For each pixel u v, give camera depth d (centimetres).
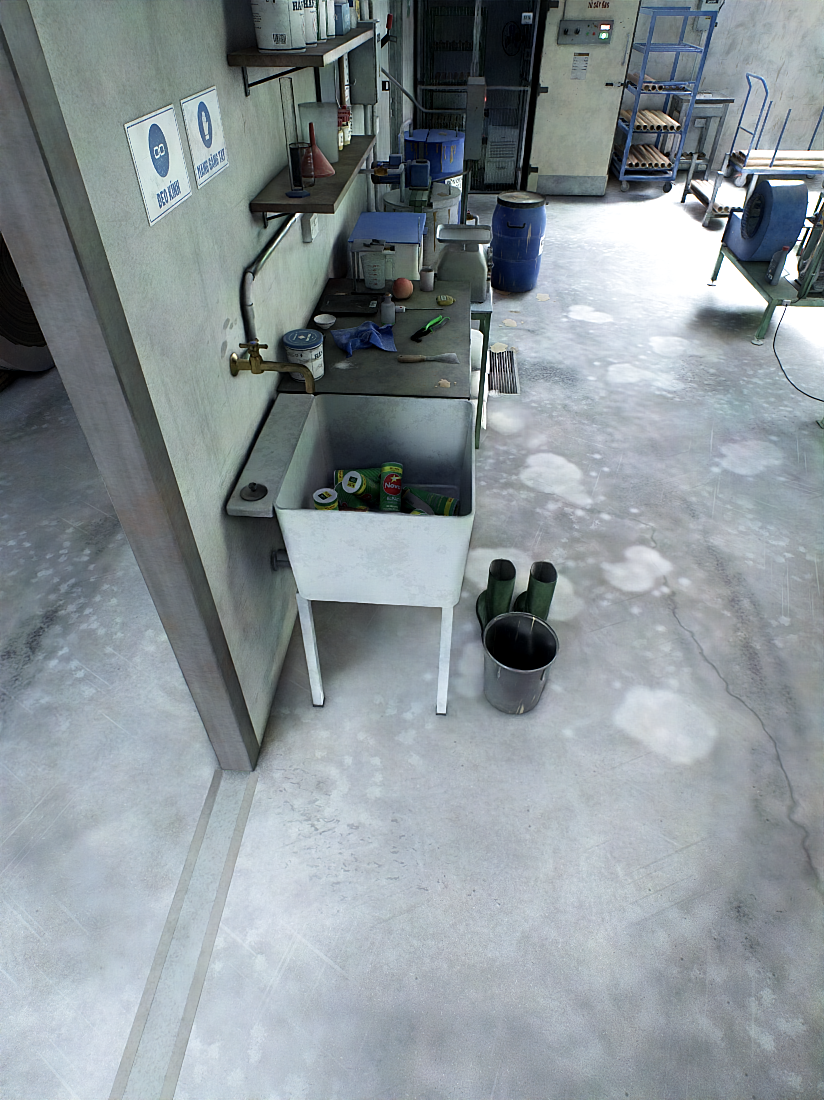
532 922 160.3
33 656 223.2
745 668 218.9
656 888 166.3
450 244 274.3
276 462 162.9
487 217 627.1
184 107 120.0
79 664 220.6
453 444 196.2
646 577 252.1
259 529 183.9
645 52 612.6
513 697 197.7
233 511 150.0
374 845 174.6
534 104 649.1
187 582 134.2
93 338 97.3
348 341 210.4
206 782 188.3
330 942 157.1
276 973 152.2
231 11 141.7
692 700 209.3
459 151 402.5
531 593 204.5
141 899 164.5
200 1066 139.3
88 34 88.9
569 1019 145.4
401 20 494.4
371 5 314.8
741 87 717.9
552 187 681.9
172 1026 144.6
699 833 176.9
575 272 510.7
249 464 162.3
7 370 369.0
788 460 312.6
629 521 277.9
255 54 139.1
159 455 117.2
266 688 200.5
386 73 360.6
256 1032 143.7
